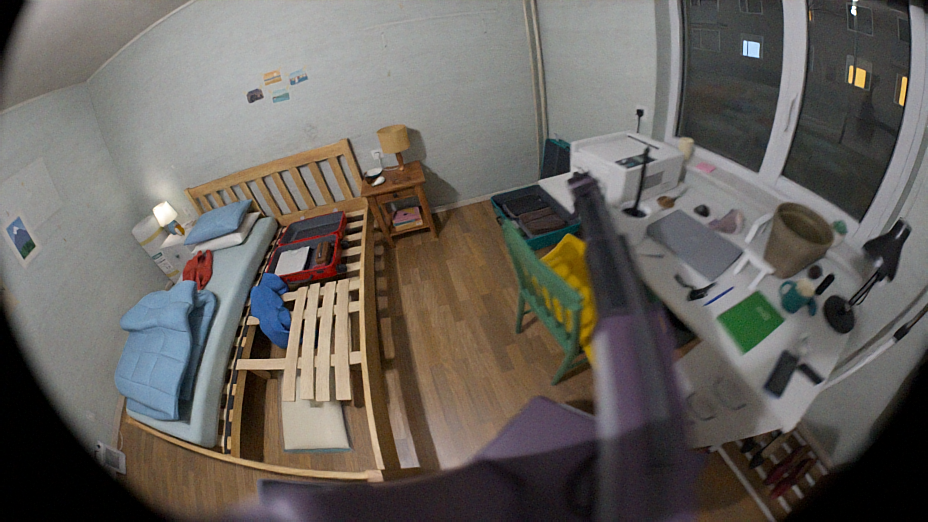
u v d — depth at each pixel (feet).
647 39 3.354
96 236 2.564
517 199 7.510
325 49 5.050
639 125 4.274
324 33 4.857
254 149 5.552
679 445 0.414
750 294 1.654
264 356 3.643
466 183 7.820
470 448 2.331
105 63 2.291
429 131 6.768
